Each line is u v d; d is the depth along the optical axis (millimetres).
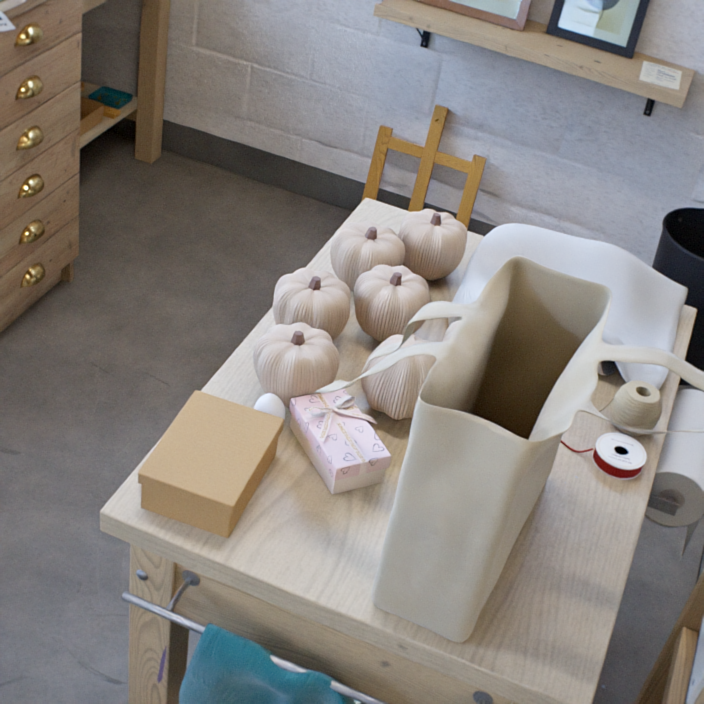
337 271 1813
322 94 3445
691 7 2892
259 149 3638
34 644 2160
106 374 2829
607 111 3137
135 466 2590
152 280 3176
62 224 2915
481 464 1160
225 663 1363
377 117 3418
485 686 1304
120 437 2658
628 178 3225
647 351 1273
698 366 3114
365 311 1702
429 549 1244
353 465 1456
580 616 1374
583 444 1634
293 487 1478
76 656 2155
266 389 1561
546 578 1416
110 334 2958
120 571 2341
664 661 1724
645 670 2334
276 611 1415
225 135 3656
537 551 1451
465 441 1159
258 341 1567
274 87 3492
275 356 1533
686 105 3044
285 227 3501
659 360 1257
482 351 1320
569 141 3231
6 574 2284
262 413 1488
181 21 3483
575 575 1427
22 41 2420
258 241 3415
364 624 1322
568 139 3228
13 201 2648
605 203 3293
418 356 1555
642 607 2475
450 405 1258
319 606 1334
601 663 1320
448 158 3349
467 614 1276
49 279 2950
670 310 1916
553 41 2962
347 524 1440
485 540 1204
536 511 1510
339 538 1419
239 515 1414
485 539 1203
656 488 1733
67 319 2980
